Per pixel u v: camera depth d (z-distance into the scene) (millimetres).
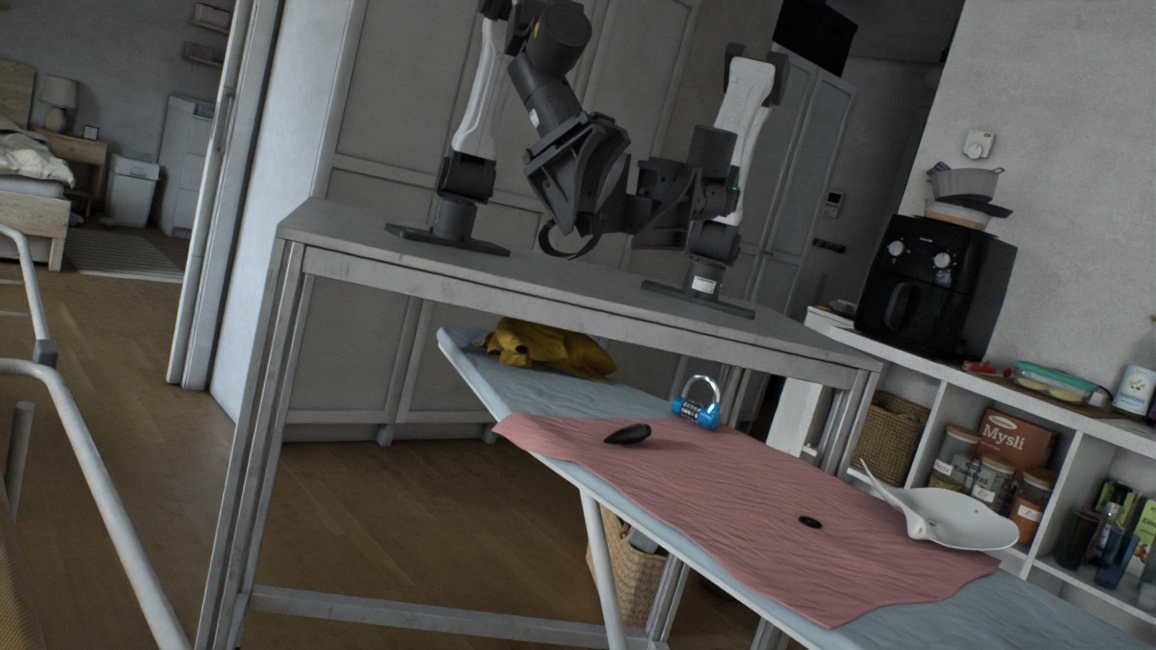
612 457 920
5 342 3092
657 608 1763
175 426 2779
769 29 3779
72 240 4954
